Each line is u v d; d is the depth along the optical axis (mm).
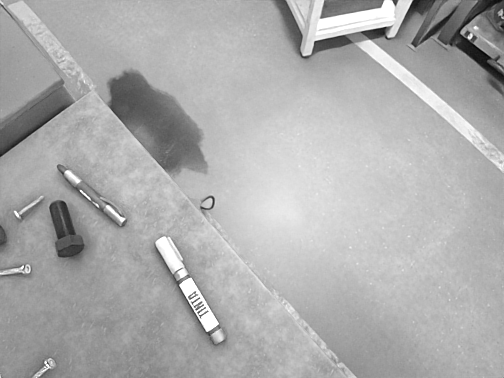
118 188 462
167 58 1609
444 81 1599
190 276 426
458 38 1696
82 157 477
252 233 1338
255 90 1559
